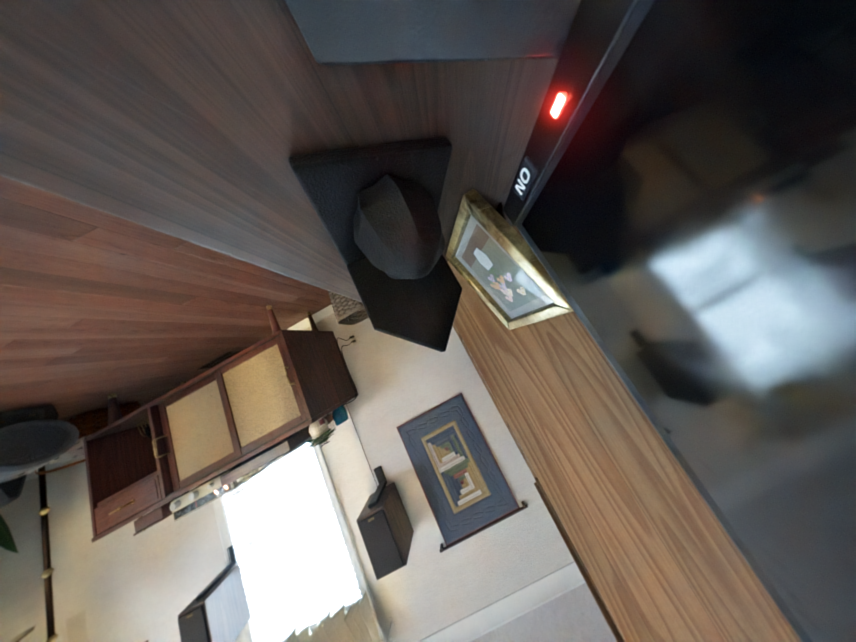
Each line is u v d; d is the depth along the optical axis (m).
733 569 0.347
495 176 0.200
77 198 0.080
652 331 0.083
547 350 0.440
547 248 0.119
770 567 0.087
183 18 0.059
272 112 0.085
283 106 0.085
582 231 0.091
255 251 0.142
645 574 0.359
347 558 1.237
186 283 0.753
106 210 0.087
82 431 1.150
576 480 0.394
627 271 0.080
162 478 0.976
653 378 0.094
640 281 0.077
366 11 0.063
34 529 1.465
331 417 1.299
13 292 0.527
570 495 0.391
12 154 0.065
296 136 0.096
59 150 0.068
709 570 0.350
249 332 1.298
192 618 1.068
